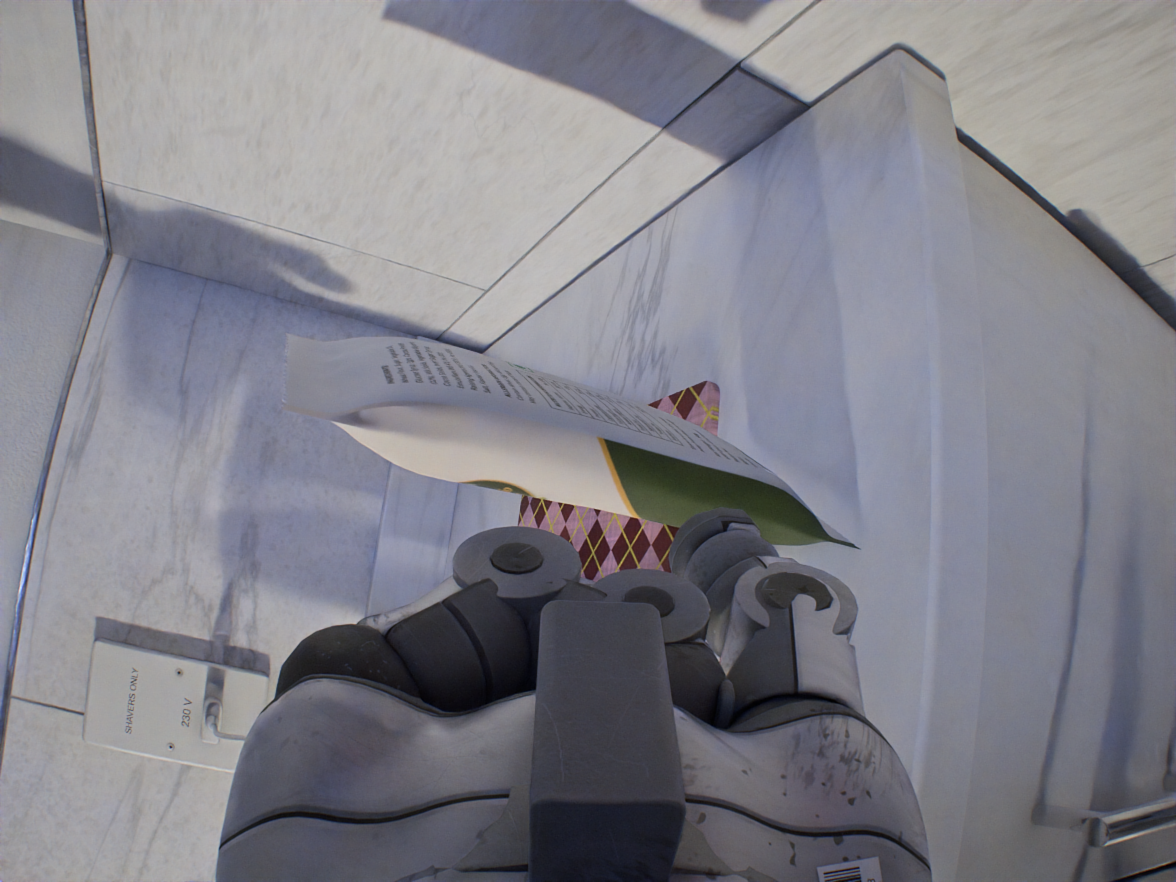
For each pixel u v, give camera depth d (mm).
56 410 532
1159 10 230
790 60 312
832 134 316
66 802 473
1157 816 238
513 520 538
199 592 563
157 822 504
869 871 87
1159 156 304
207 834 520
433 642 119
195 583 562
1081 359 342
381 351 224
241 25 318
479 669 122
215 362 602
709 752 96
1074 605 299
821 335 298
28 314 539
